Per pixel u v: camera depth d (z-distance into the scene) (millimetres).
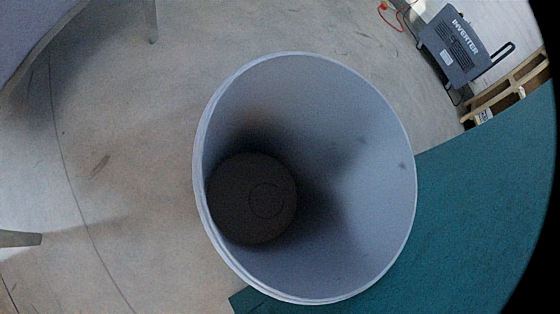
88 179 411
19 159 367
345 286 161
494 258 71
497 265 62
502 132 180
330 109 317
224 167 488
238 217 452
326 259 249
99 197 403
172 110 518
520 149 115
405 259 189
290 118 370
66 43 522
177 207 439
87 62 515
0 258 243
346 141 331
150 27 516
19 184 346
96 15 587
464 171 226
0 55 133
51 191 372
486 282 61
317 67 255
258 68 224
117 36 569
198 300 367
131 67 539
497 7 467
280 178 506
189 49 599
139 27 598
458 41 723
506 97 642
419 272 149
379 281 188
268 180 498
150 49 573
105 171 428
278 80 272
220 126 267
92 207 391
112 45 553
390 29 989
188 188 459
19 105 413
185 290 371
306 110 341
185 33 621
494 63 550
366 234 240
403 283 154
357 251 224
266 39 679
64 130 433
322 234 330
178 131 502
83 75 498
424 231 205
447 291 94
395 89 760
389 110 243
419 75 884
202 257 409
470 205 159
